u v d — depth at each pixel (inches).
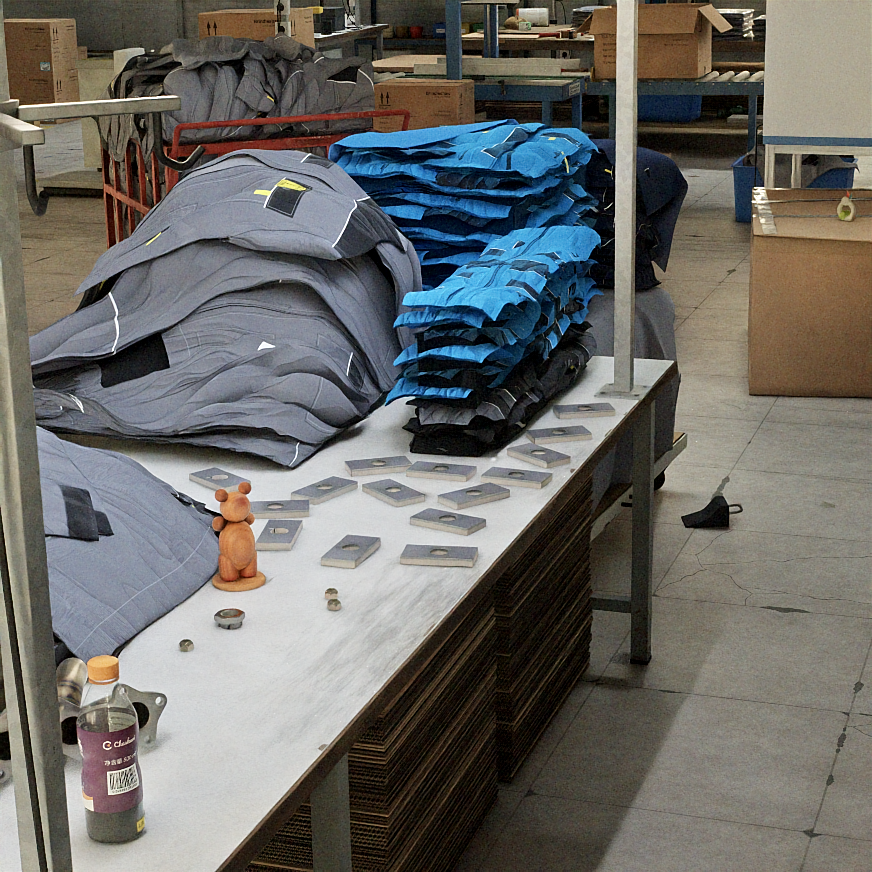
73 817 83.03
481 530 119.47
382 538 118.35
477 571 112.26
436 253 174.39
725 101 513.52
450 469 130.54
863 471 221.24
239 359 138.06
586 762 148.71
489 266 145.31
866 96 285.18
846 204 255.96
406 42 614.96
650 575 165.42
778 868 131.97
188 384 139.26
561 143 181.88
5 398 62.40
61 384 142.29
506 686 142.80
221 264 143.79
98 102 61.78
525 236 152.93
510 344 135.25
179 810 83.50
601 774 146.63
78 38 674.53
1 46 60.03
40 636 65.22
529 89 419.85
